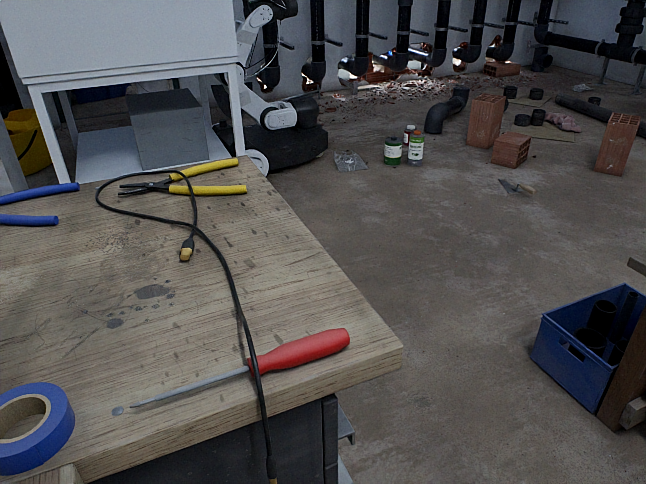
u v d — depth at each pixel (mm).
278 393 369
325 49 4165
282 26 3920
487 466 1221
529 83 4512
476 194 2540
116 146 2588
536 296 1804
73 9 1736
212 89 3569
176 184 684
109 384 372
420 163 2868
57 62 1796
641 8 3831
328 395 429
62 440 324
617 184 2620
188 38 1937
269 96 4161
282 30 3936
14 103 3661
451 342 1604
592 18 4641
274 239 552
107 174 2269
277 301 456
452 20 4539
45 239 560
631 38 3951
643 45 4257
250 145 2617
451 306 1763
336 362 388
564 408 1369
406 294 1827
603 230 2206
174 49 1936
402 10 4036
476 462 1231
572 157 2955
